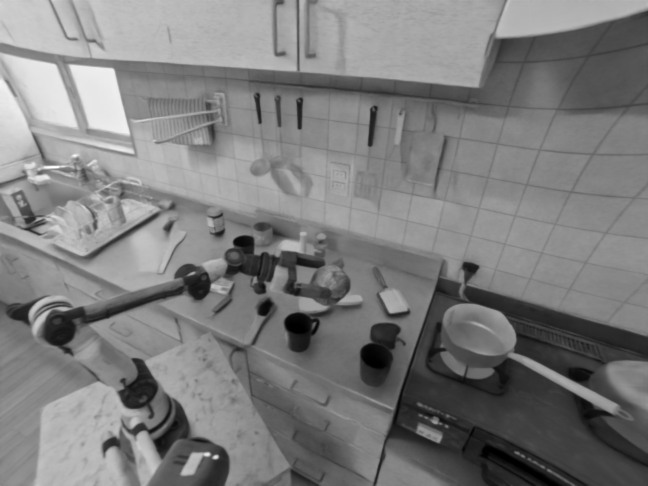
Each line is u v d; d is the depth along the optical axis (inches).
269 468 32.76
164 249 62.60
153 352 63.44
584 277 44.57
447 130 43.69
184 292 28.95
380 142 48.47
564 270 45.17
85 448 34.62
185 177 70.55
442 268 53.45
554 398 38.81
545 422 36.79
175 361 42.65
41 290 76.93
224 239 64.67
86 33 45.48
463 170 45.12
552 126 38.47
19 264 75.35
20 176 88.78
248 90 54.17
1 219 78.62
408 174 46.63
